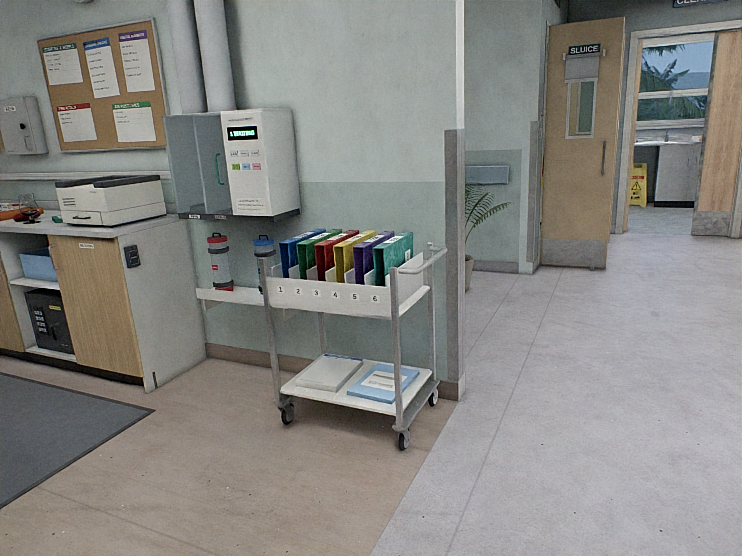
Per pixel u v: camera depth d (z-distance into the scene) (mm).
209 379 2952
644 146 7677
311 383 2359
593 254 4630
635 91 5595
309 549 1722
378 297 2009
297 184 2611
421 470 2083
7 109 3267
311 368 2500
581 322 3477
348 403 2225
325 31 2342
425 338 2562
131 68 2852
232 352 3143
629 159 5797
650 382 2663
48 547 1790
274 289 2214
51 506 1990
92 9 2871
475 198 4615
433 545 1711
